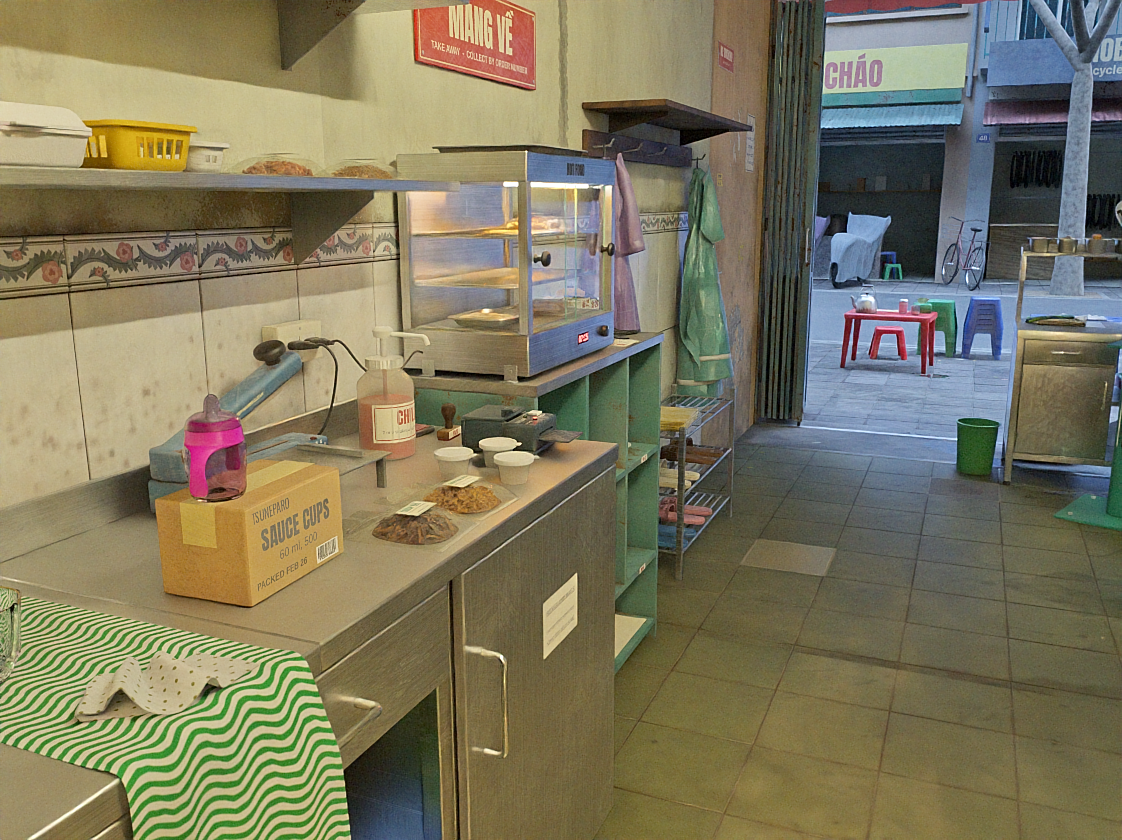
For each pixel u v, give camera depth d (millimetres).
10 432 1282
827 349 8791
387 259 2075
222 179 1294
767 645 2941
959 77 14314
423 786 1385
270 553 1151
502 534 1431
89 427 1397
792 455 5135
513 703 1524
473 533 1376
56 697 921
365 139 1961
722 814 2133
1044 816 2121
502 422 1790
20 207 1268
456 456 1625
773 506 4279
